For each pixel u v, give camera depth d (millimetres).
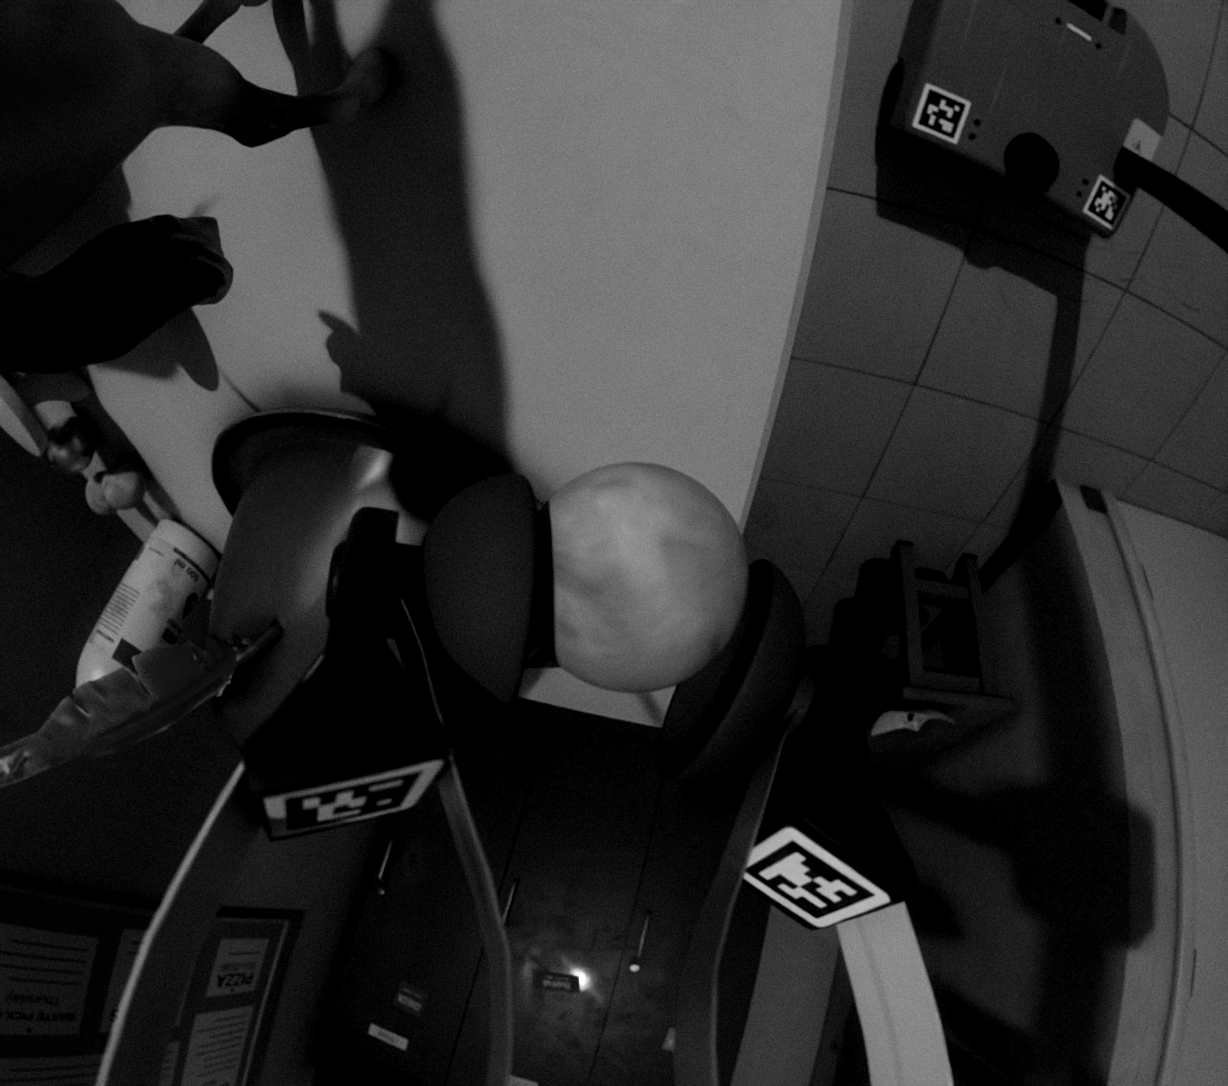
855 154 597
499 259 134
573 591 69
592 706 420
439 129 104
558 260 131
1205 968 296
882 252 710
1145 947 372
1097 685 690
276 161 113
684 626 68
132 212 126
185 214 128
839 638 1443
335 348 172
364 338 166
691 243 119
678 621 68
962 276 690
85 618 463
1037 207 544
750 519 1314
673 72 85
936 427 945
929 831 1155
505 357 162
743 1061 1185
